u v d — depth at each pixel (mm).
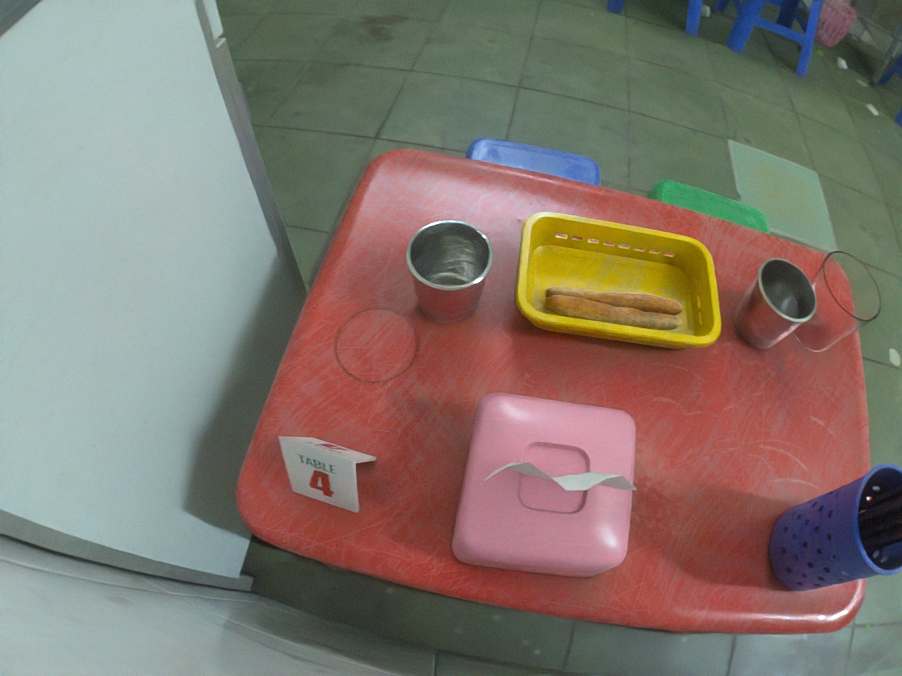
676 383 462
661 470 425
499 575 387
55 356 299
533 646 736
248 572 786
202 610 396
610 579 383
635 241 501
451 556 395
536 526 338
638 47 1488
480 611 766
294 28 1524
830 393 454
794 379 462
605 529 336
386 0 1603
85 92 265
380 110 1297
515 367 471
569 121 1284
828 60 1615
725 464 425
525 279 464
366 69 1389
